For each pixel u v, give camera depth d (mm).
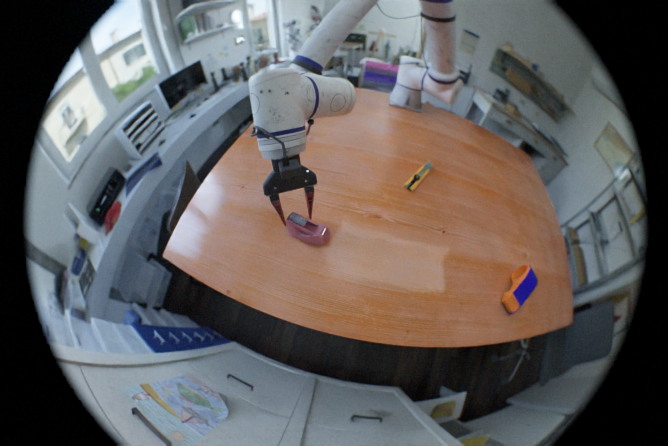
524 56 523
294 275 405
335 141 644
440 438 189
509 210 518
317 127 694
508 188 581
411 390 763
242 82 1234
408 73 660
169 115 1014
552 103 715
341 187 533
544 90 685
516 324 307
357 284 398
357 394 592
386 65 2074
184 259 405
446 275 405
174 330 570
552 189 1222
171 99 850
